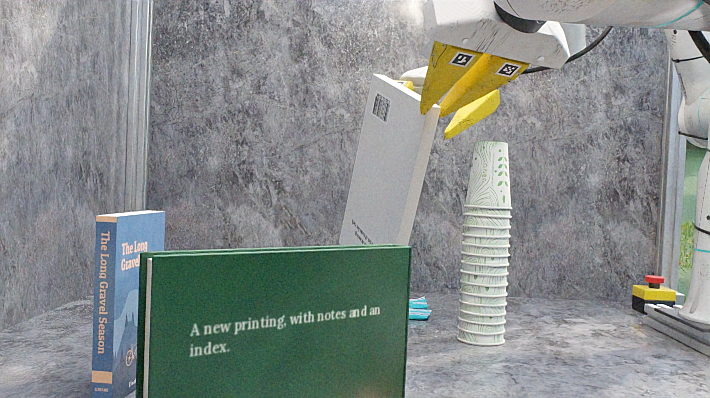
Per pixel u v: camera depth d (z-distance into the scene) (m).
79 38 1.288
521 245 1.598
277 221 1.608
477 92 0.646
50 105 1.183
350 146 1.599
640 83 1.580
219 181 1.607
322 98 1.596
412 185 0.711
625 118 1.584
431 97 0.652
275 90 1.598
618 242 1.593
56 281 1.237
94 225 1.402
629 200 1.590
